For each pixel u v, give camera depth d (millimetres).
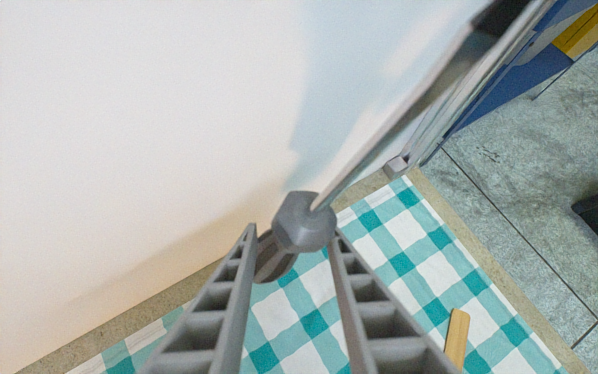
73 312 220
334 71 153
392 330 104
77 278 183
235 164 174
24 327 197
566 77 1531
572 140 1367
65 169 112
